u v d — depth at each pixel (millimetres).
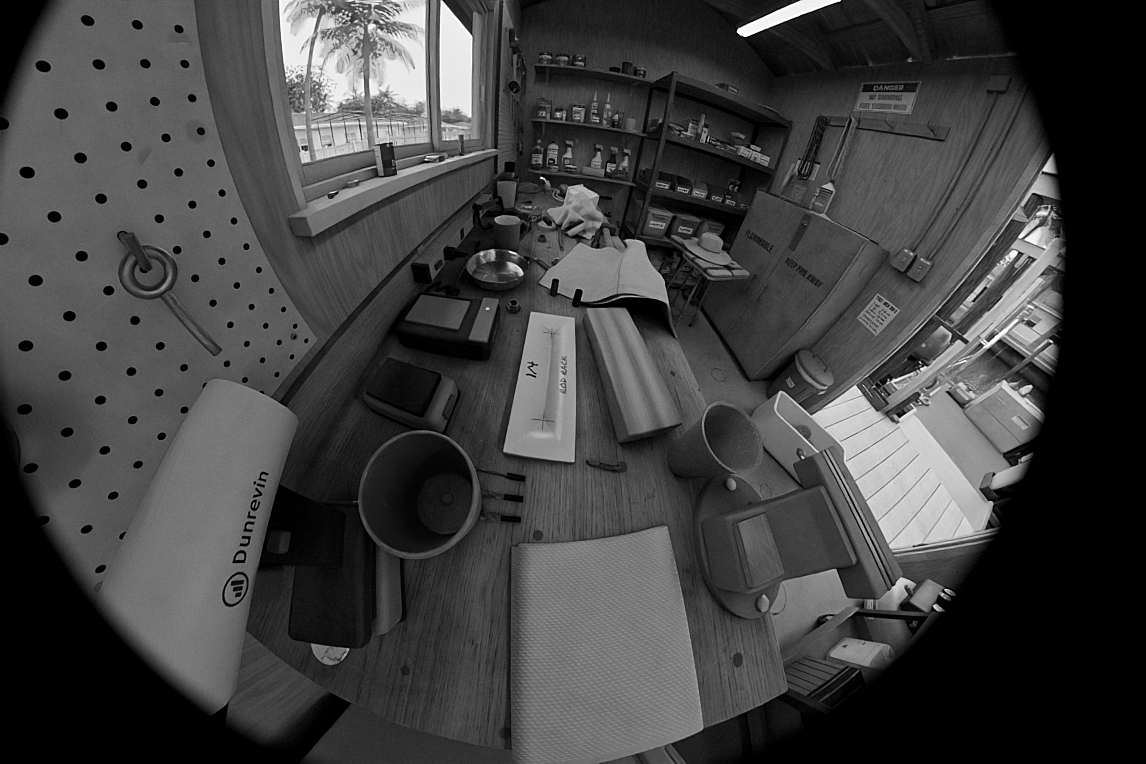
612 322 381
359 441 211
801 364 761
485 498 182
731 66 1083
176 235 63
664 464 204
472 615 80
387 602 65
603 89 1450
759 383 1066
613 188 1904
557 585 104
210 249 90
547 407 273
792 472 519
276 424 70
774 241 1005
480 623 75
